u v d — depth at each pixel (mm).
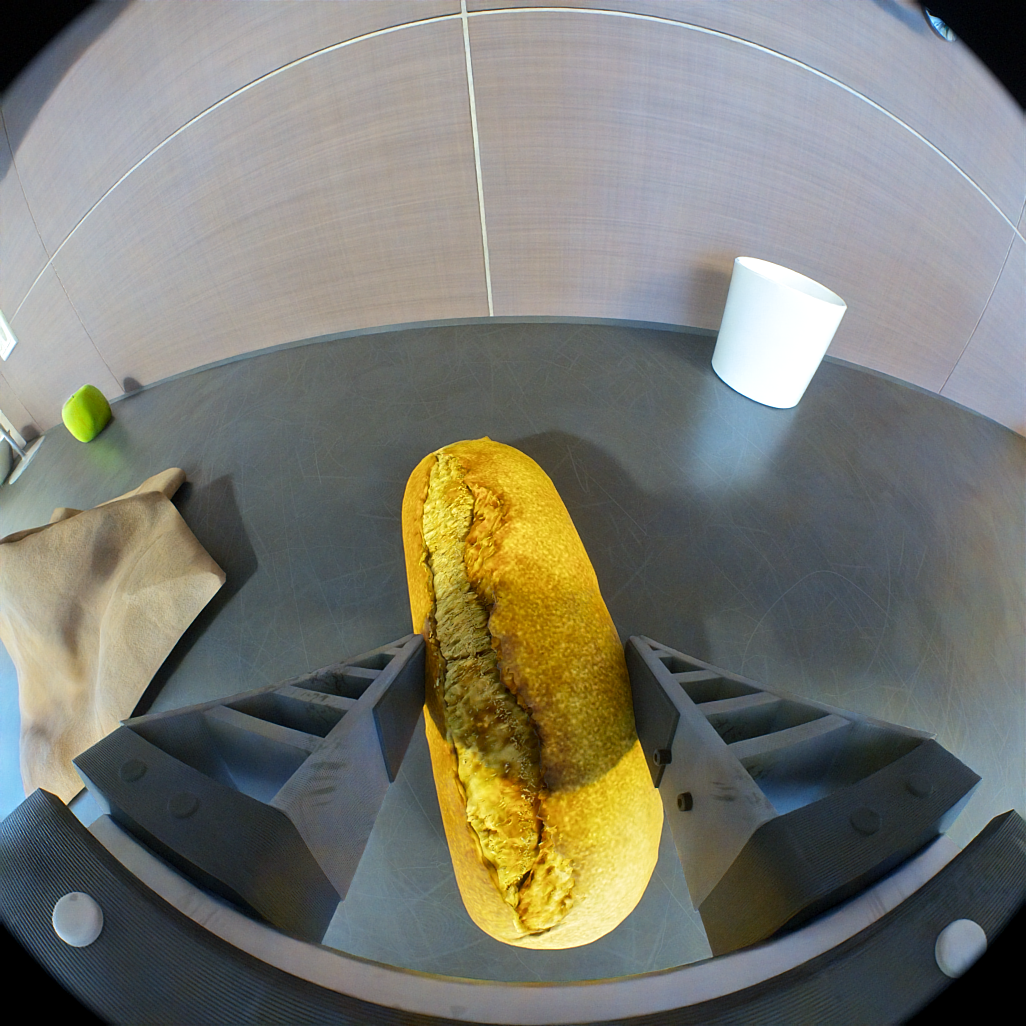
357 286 262
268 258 230
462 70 120
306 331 297
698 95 113
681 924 54
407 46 101
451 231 225
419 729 106
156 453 223
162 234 182
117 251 176
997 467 156
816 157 117
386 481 177
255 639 126
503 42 101
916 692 80
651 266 233
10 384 262
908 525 134
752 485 161
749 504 154
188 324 272
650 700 63
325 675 63
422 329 290
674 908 59
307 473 185
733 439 183
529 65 116
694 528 148
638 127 145
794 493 156
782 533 142
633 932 55
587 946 54
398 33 91
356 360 265
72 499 204
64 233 123
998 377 161
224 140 131
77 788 58
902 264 149
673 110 128
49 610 83
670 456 176
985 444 180
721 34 66
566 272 248
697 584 132
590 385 218
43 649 79
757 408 202
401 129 156
